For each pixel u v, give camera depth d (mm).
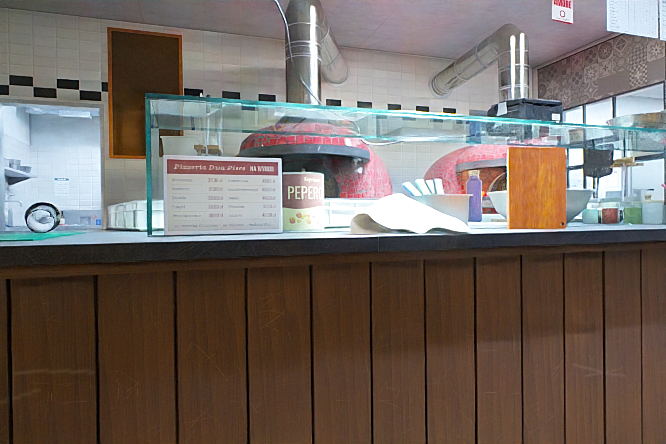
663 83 4648
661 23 2021
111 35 4670
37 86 4469
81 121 7736
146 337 769
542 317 1038
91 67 4620
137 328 765
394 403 919
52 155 7600
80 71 4588
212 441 805
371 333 906
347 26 4902
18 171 5945
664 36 2027
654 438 1153
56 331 728
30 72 4449
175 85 4870
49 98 4502
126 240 784
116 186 4697
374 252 865
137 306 765
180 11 4500
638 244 1084
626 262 1119
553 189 1139
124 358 758
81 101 4592
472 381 980
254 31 5003
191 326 793
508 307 1007
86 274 709
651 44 4761
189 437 793
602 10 4591
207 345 802
